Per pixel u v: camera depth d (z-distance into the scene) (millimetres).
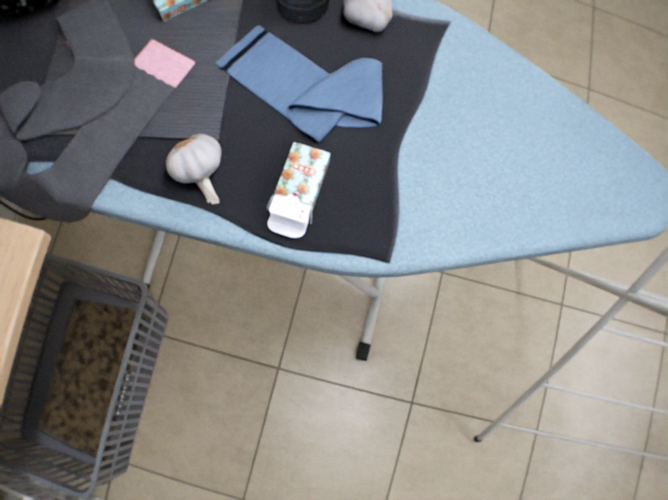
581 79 1697
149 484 1414
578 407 1487
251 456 1439
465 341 1516
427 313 1529
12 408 1437
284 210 634
